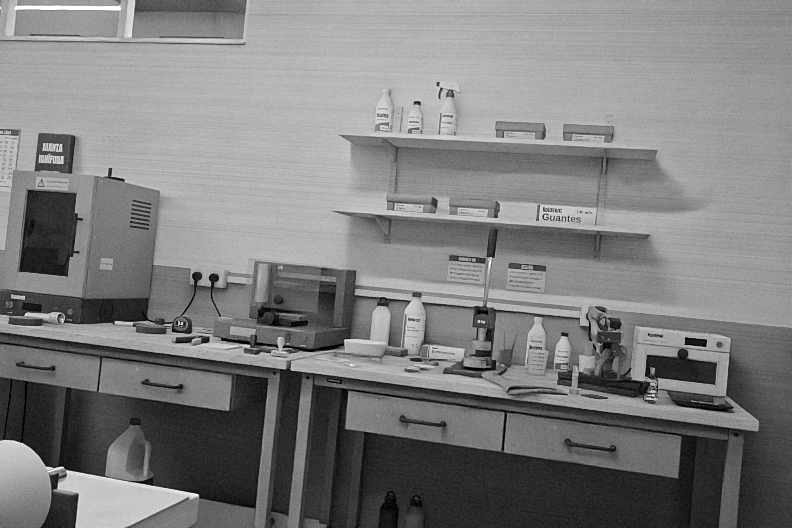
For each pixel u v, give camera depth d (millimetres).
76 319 2986
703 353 2609
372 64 3256
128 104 3541
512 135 2916
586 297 2990
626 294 2954
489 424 2325
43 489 770
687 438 2873
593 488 2948
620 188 2979
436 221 3074
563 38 3063
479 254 3102
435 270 3144
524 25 3104
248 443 3309
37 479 766
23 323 2755
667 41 2963
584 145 2805
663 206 2936
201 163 3433
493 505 3038
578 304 2996
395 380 2382
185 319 3027
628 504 2913
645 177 2958
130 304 3297
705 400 2320
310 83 3322
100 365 2673
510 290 3064
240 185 3380
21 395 3604
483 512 3046
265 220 3342
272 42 3377
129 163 3524
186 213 3439
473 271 3100
